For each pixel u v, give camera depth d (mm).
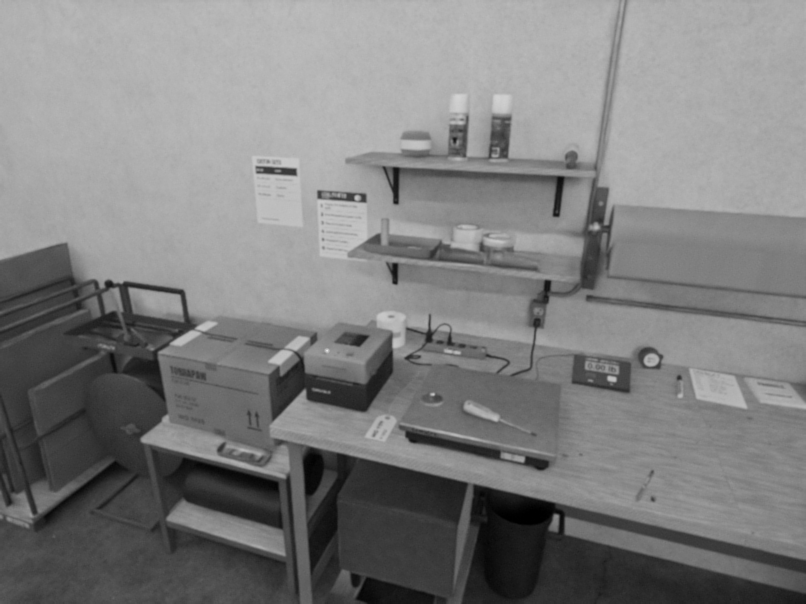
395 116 1871
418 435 1380
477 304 2023
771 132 1540
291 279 2255
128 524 2268
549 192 1795
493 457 1350
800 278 1370
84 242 2564
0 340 2328
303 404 1569
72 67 2233
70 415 2353
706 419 1527
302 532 1634
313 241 2156
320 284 2217
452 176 1881
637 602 1963
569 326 1937
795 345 1718
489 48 1699
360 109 1903
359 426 1469
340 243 2118
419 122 1852
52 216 2572
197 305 2475
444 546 1642
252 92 2012
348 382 1514
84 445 2464
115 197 2405
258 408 1785
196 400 1866
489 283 1978
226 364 1776
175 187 2280
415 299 2100
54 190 2508
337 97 1914
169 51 2063
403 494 1712
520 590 1939
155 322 2333
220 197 2224
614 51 1576
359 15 1791
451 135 1679
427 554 1675
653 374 1775
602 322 1893
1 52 2324
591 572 2084
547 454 1261
